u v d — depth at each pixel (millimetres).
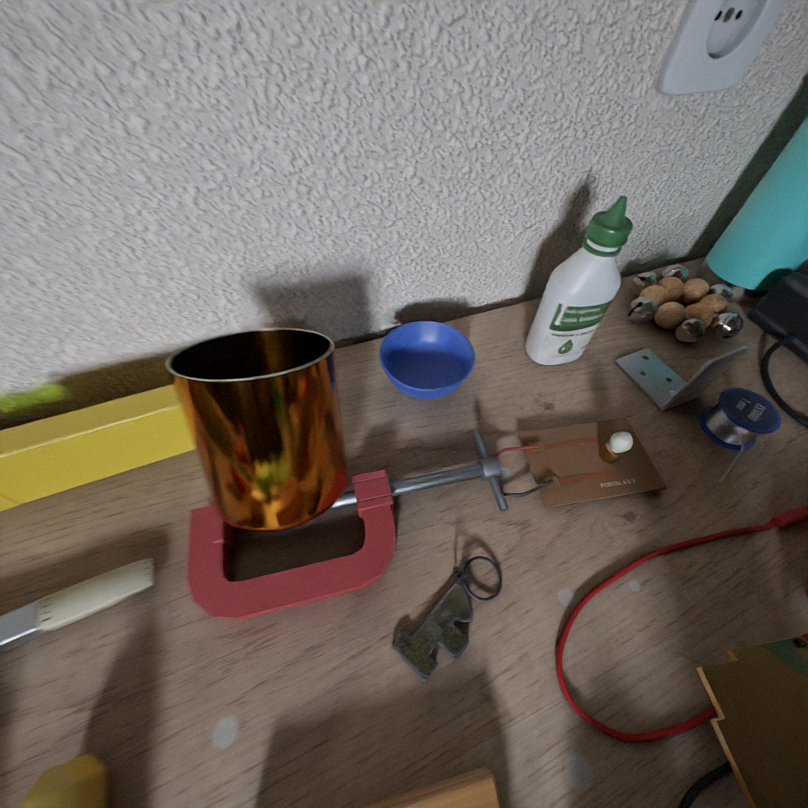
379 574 221
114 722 188
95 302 250
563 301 281
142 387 314
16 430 223
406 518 254
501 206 310
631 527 256
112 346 277
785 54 300
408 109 232
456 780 174
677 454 291
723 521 261
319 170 239
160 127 196
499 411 307
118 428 233
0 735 184
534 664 210
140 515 247
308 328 331
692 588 236
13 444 218
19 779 176
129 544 237
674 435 301
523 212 322
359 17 192
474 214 306
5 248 210
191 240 243
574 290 273
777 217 339
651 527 257
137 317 268
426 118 239
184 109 194
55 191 200
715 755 191
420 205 283
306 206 253
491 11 210
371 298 332
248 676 201
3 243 208
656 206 377
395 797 174
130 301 257
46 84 171
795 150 317
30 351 258
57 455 229
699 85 283
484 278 365
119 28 166
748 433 283
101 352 277
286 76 199
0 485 229
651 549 248
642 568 241
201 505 253
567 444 285
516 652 212
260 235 256
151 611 217
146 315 269
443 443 288
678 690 206
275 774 180
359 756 185
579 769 186
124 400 238
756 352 359
